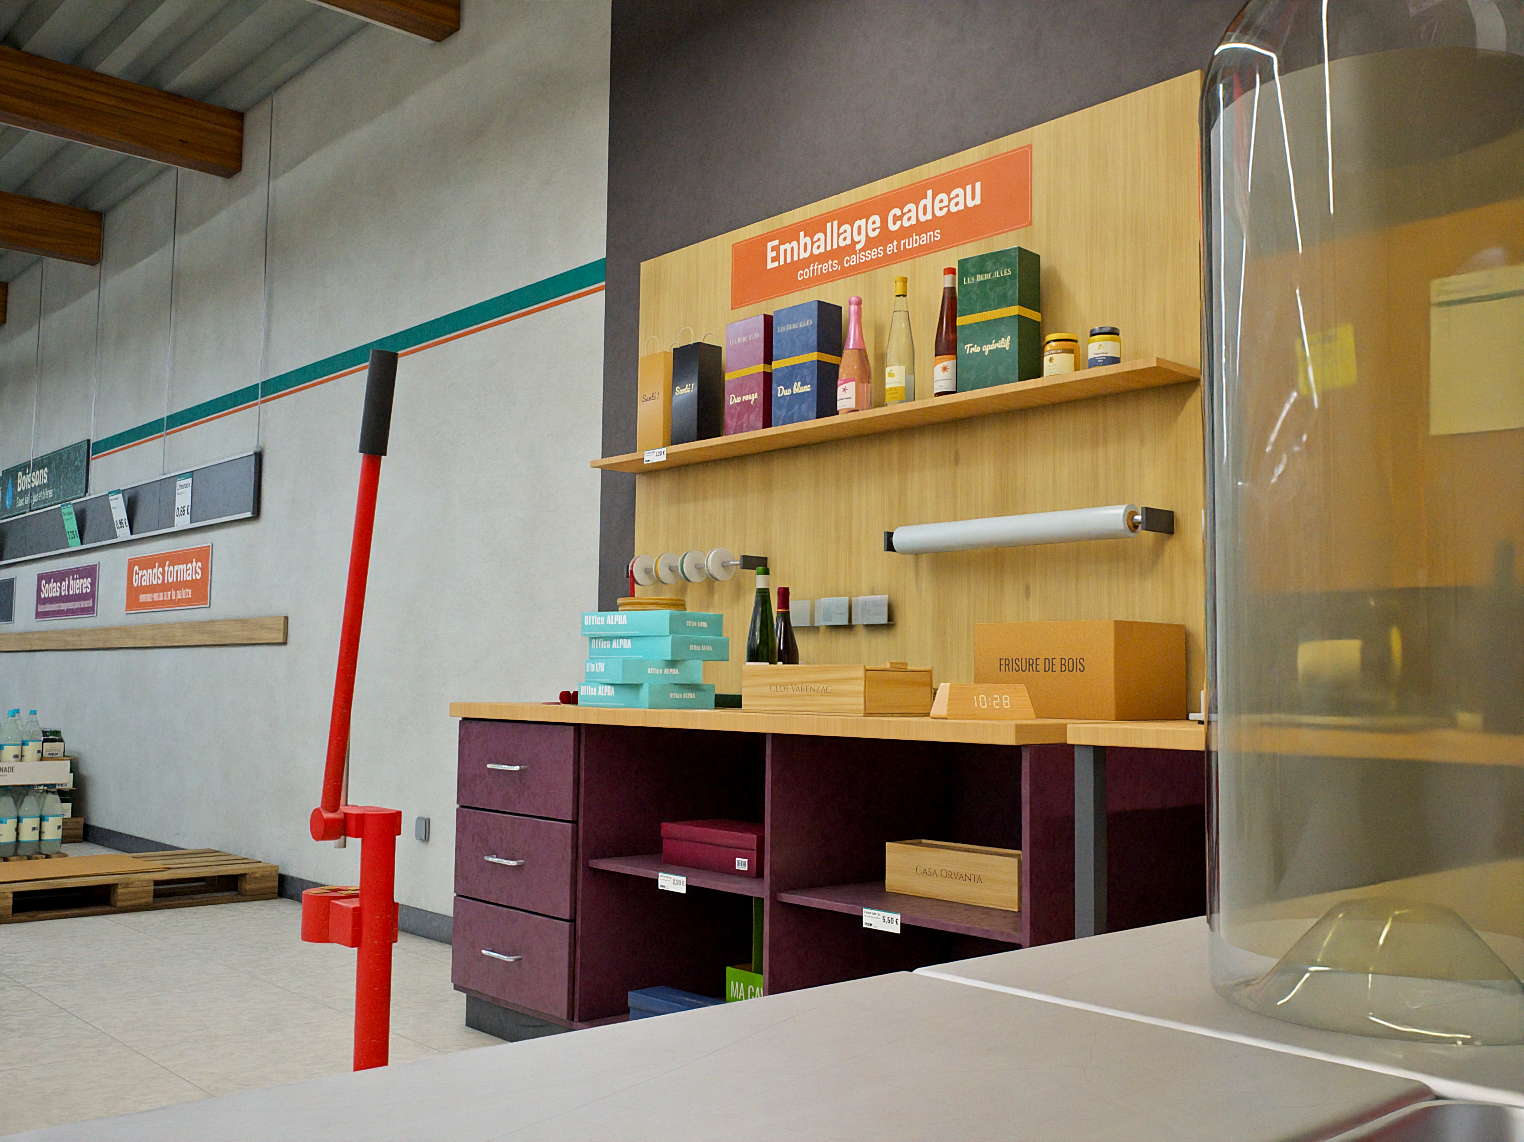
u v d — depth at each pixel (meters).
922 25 3.735
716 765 3.883
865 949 3.242
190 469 7.308
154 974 4.622
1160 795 2.844
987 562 3.435
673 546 4.346
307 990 4.416
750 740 3.969
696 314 4.334
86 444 8.696
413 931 5.407
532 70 5.171
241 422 6.979
